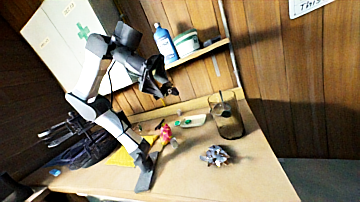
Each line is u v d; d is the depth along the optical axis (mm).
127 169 631
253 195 330
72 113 824
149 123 1094
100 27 714
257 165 394
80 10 711
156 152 644
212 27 733
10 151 1076
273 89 768
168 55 738
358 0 554
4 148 1058
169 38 714
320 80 686
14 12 1179
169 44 717
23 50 1289
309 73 687
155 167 563
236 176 388
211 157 462
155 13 801
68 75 977
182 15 757
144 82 371
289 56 681
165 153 624
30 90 1250
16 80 1196
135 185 516
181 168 499
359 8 561
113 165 716
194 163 495
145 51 931
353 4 561
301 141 848
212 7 695
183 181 443
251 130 538
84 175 746
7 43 1220
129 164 653
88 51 371
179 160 542
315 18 601
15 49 1248
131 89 1132
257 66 744
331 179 582
